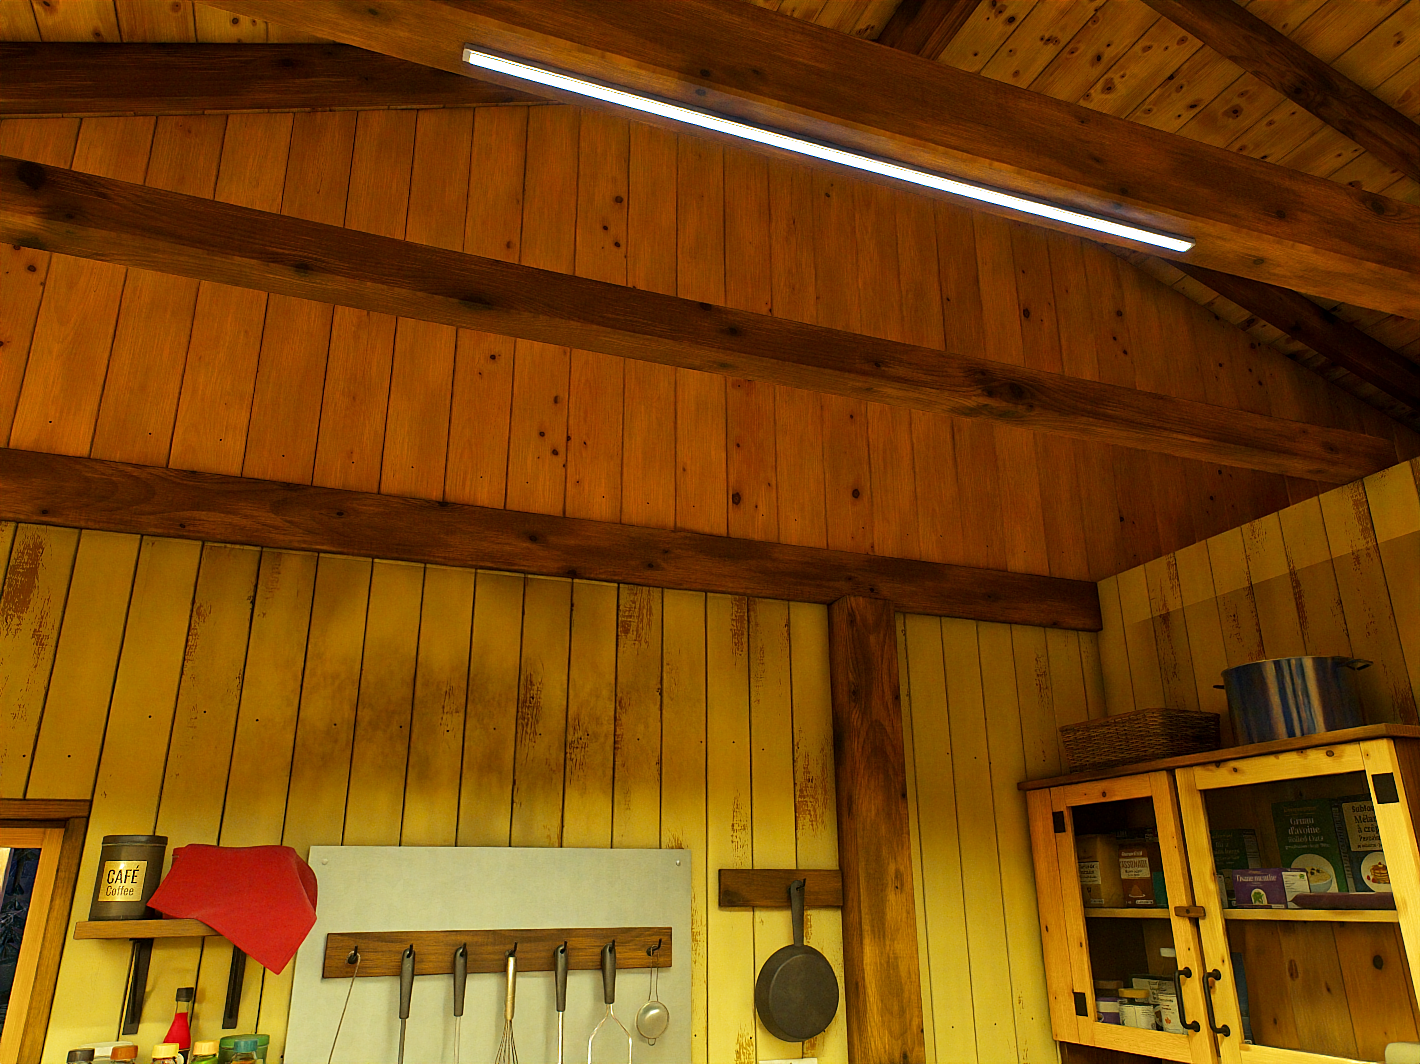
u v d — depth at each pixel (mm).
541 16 1137
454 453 2480
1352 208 1572
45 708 2027
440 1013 2090
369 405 2442
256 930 1856
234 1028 1972
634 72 1176
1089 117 1420
